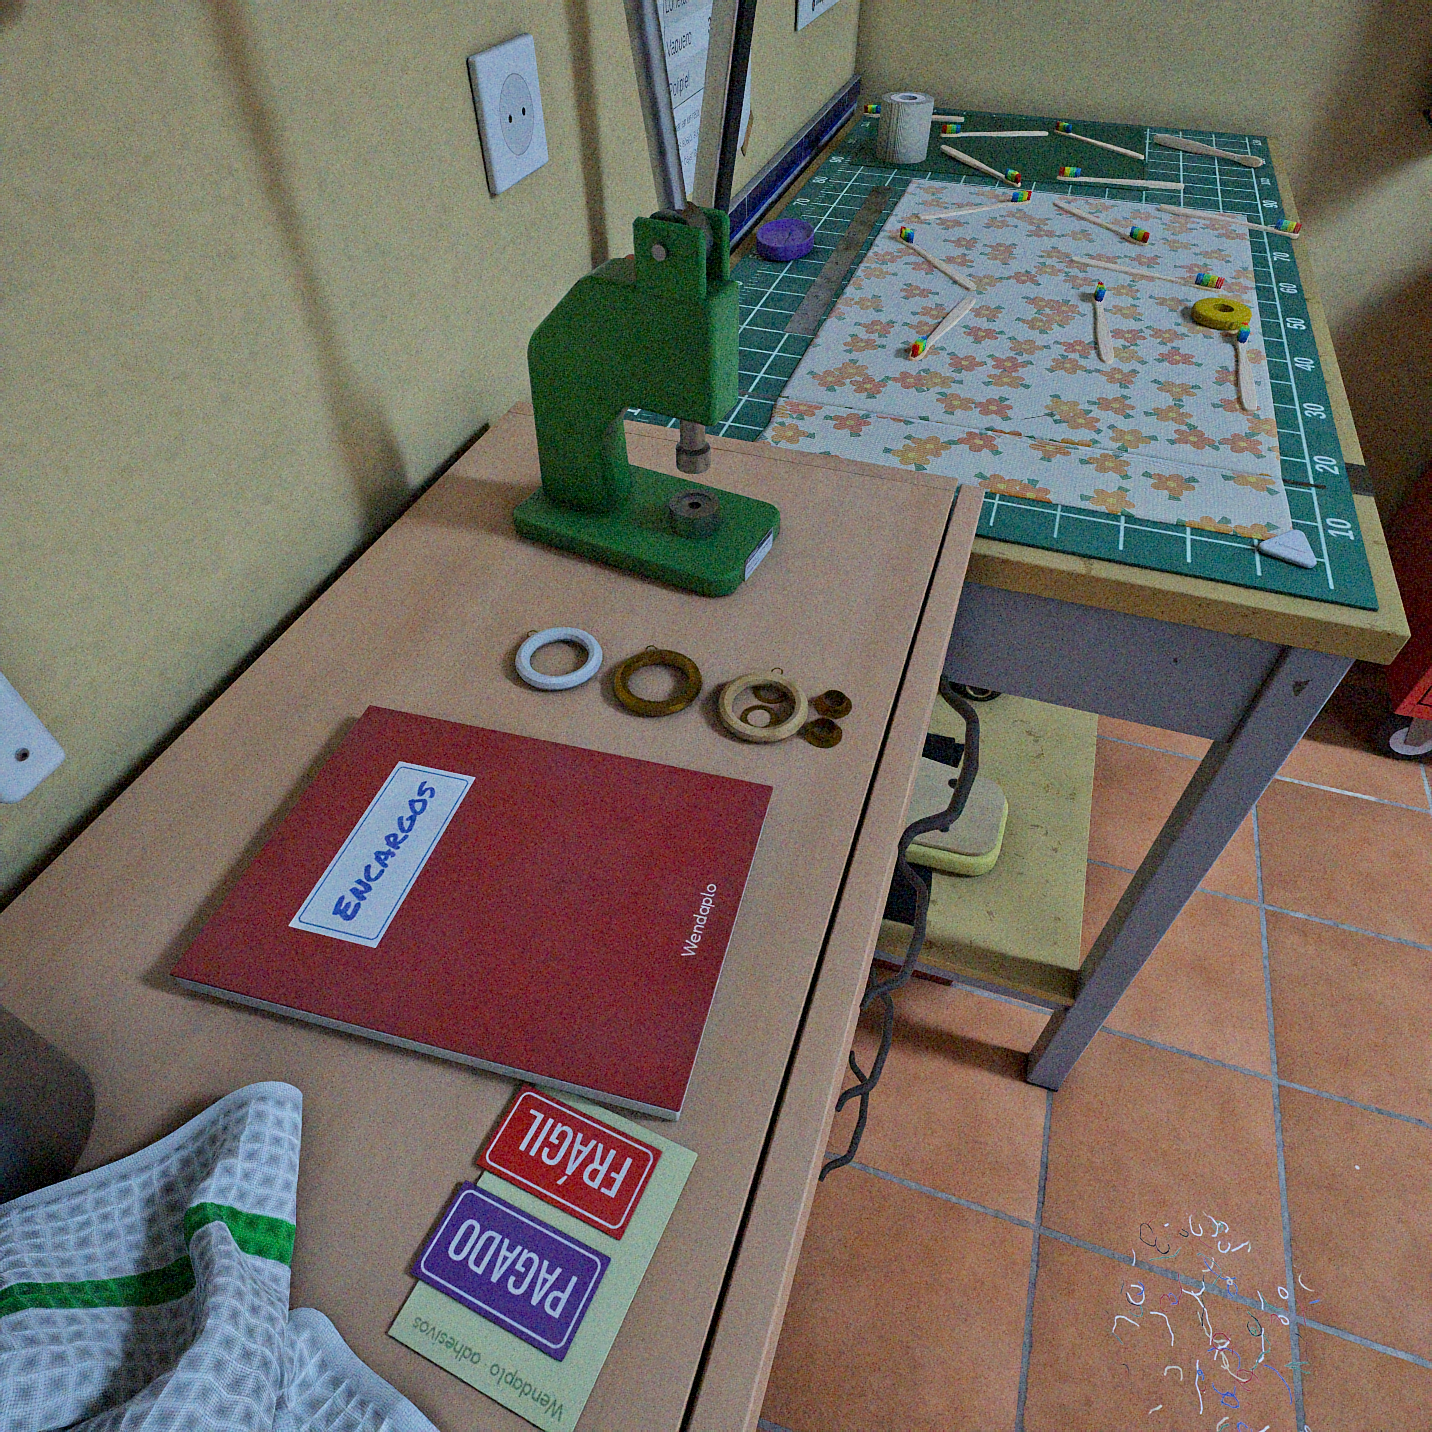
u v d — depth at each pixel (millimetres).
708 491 576
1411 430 1722
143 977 382
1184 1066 1316
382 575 568
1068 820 1304
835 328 968
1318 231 1555
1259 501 747
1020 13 1480
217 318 473
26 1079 307
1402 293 1578
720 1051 361
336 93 513
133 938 394
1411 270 1551
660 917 388
